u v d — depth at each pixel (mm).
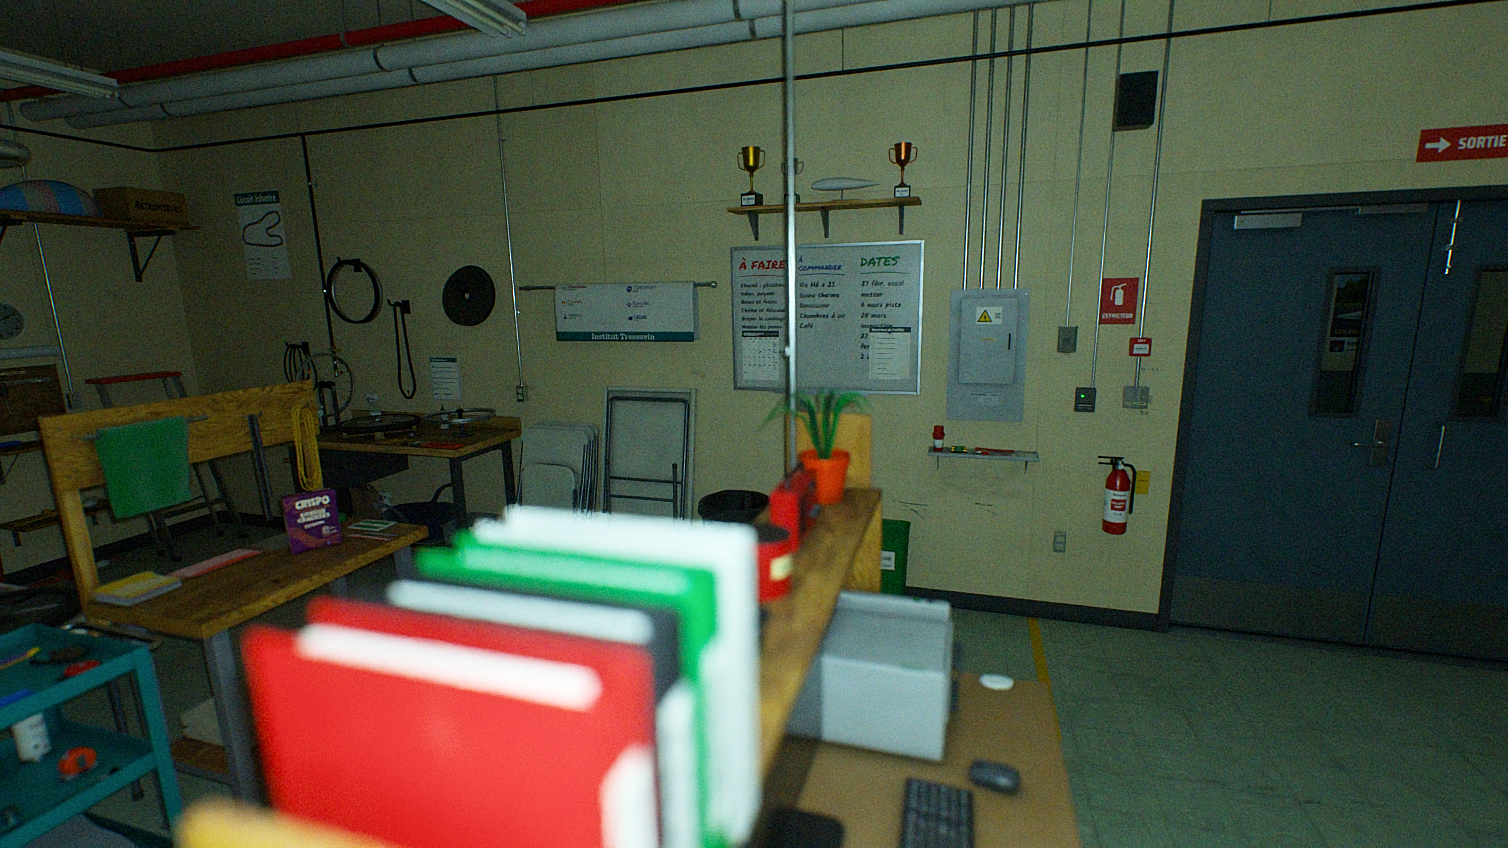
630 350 4034
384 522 2775
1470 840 2132
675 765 483
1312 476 3192
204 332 5069
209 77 3677
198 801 2396
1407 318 2970
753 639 899
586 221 3958
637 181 3817
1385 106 2784
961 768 1444
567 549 604
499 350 4313
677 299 3772
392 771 439
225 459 5267
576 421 4243
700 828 561
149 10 3605
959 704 1666
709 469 4030
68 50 4155
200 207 4840
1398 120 2780
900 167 3388
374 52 3333
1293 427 3177
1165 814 2259
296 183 4541
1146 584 3419
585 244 3989
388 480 4805
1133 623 3469
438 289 4363
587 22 2983
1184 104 2987
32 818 1643
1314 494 3204
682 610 485
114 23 3765
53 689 1630
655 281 3901
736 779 632
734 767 630
